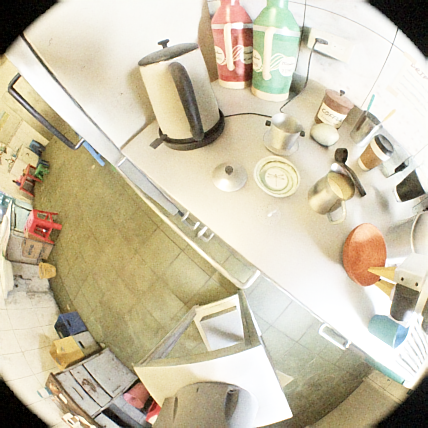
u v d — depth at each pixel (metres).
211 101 0.266
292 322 0.882
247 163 0.315
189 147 0.333
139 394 0.634
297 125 0.268
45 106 1.770
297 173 0.270
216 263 0.285
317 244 0.249
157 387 0.242
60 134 0.241
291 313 0.905
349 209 0.255
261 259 0.257
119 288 1.119
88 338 0.930
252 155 0.319
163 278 1.104
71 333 0.804
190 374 0.255
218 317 0.758
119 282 1.134
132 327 1.005
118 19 0.101
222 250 1.112
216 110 0.299
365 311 0.185
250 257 0.261
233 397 0.199
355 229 0.195
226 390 0.212
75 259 1.264
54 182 1.756
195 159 0.335
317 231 0.255
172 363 0.283
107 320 1.038
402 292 0.083
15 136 1.380
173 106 0.238
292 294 0.231
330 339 0.253
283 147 0.296
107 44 0.150
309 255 0.246
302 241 0.255
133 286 1.111
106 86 0.247
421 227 0.104
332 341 0.249
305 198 0.277
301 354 0.775
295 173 0.274
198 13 0.191
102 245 1.258
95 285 1.151
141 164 0.355
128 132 0.412
